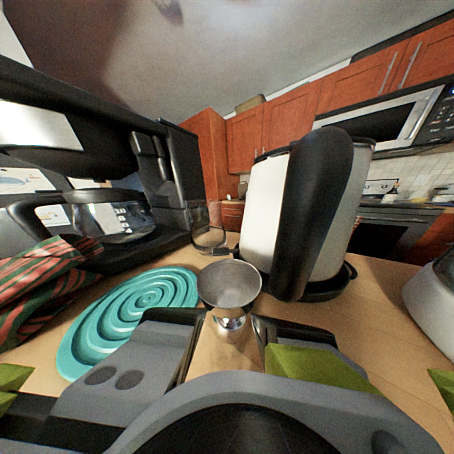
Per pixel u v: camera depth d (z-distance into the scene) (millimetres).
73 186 896
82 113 133
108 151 161
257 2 634
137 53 847
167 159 217
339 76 796
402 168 1005
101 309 127
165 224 346
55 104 119
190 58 890
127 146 185
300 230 51
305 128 990
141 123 164
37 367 89
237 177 1788
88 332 106
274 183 111
